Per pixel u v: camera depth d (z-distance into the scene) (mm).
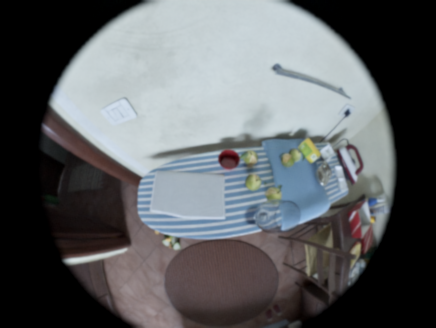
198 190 416
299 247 943
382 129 233
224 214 379
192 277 870
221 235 353
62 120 147
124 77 176
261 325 483
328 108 323
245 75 239
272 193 359
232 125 425
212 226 367
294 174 432
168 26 105
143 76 194
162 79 218
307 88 256
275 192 356
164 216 381
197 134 448
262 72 228
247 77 244
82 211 1099
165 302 688
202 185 423
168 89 250
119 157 484
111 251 677
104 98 199
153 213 385
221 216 376
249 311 630
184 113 340
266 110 361
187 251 1001
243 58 194
